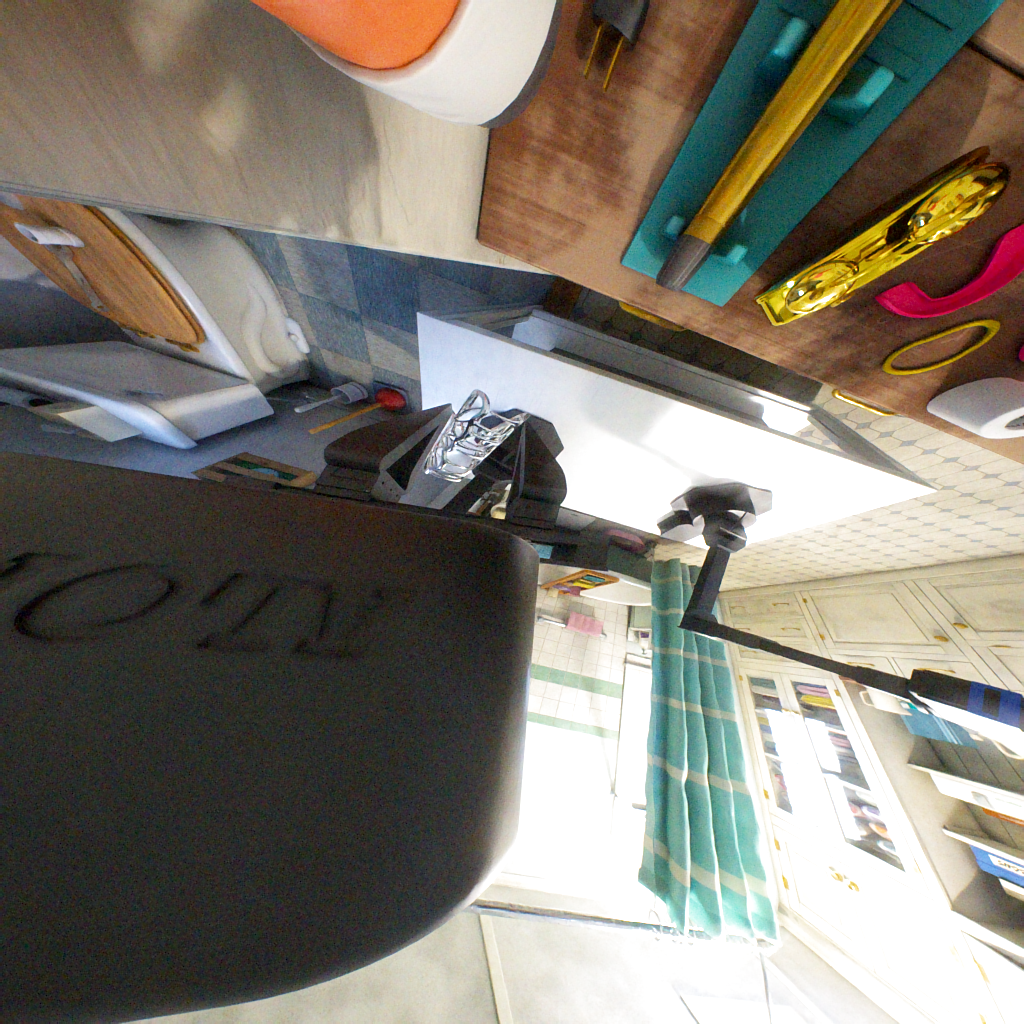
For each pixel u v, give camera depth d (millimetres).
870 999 1002
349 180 126
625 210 190
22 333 850
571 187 187
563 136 169
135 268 640
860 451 631
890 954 1038
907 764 1345
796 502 600
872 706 1525
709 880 734
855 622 1675
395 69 78
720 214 162
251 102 91
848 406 877
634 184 180
